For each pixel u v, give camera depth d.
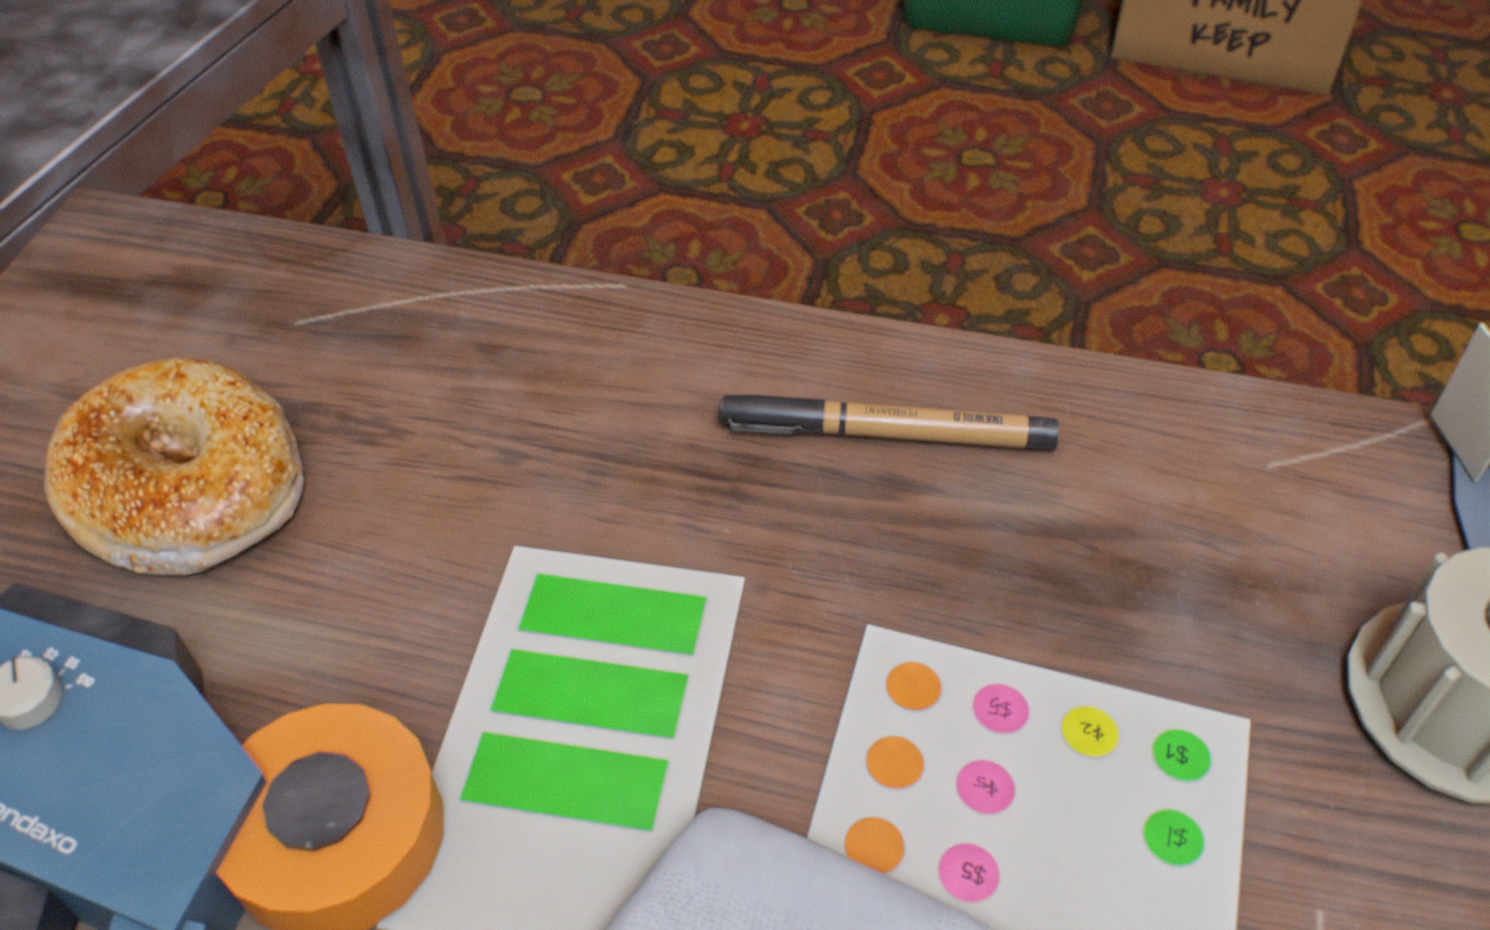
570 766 0.427
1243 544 0.486
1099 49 2.035
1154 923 0.393
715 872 0.374
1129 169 1.837
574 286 0.580
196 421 0.491
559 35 2.068
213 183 1.828
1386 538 0.487
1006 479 0.507
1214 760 0.428
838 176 1.831
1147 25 1.961
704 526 0.492
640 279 0.583
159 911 0.362
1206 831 0.412
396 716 0.440
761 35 2.065
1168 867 0.404
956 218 1.770
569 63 2.017
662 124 1.913
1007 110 1.930
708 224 1.765
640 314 0.569
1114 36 2.059
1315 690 0.445
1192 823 0.413
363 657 0.456
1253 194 1.800
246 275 0.586
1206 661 0.453
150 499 0.463
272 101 1.956
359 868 0.377
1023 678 0.448
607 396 0.537
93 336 0.561
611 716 0.438
